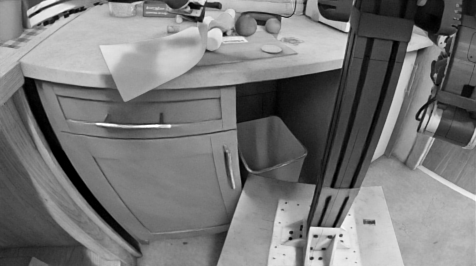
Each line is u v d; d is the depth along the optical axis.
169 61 0.338
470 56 0.202
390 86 0.218
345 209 0.243
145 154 0.271
